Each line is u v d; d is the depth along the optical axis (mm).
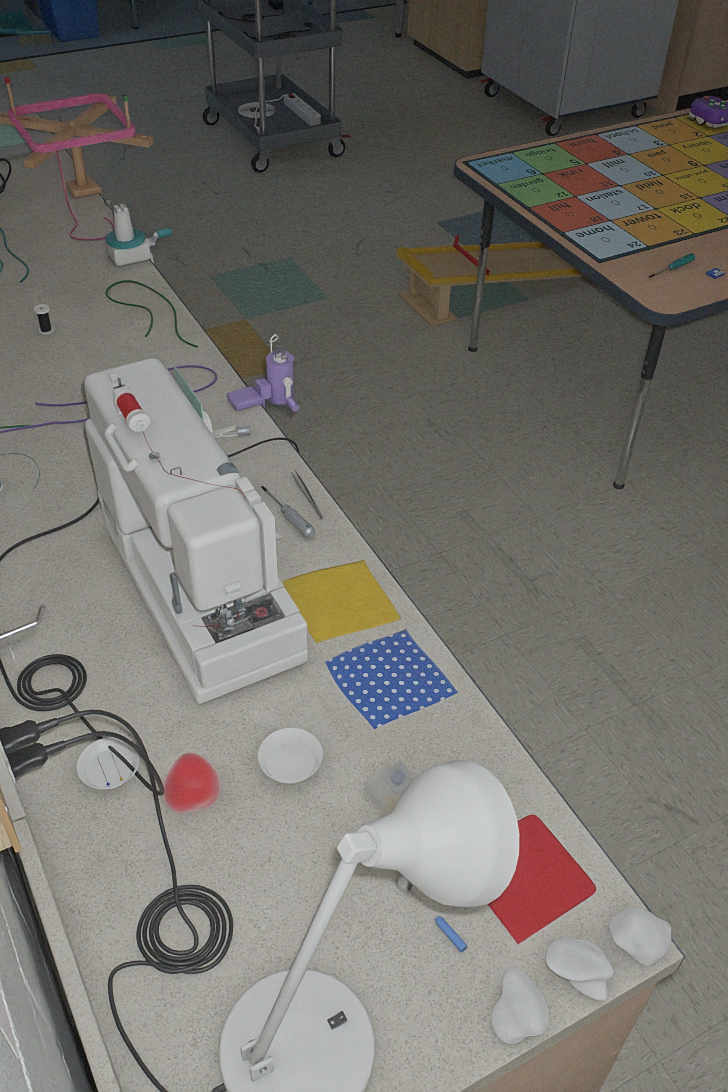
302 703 1344
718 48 4517
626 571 2580
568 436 2965
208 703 1339
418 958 1106
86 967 1088
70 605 1454
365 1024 1039
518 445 2929
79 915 1129
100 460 1391
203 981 1082
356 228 3825
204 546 1154
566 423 3009
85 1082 1194
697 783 2140
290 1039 1021
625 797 2111
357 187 4067
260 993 1057
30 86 4704
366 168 4193
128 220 2088
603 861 1194
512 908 1148
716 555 2631
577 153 2921
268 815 1224
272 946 1111
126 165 4147
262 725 1317
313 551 1546
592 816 2077
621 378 3181
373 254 3689
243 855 1186
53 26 5107
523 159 2881
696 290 2402
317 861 1184
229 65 4964
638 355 3275
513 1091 1126
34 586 1478
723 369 3233
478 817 839
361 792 1251
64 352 1900
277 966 1095
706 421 3036
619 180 2803
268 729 1313
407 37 5319
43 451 1695
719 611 2491
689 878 1986
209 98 4344
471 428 2978
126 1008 1059
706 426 3019
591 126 4567
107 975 1083
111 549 1536
